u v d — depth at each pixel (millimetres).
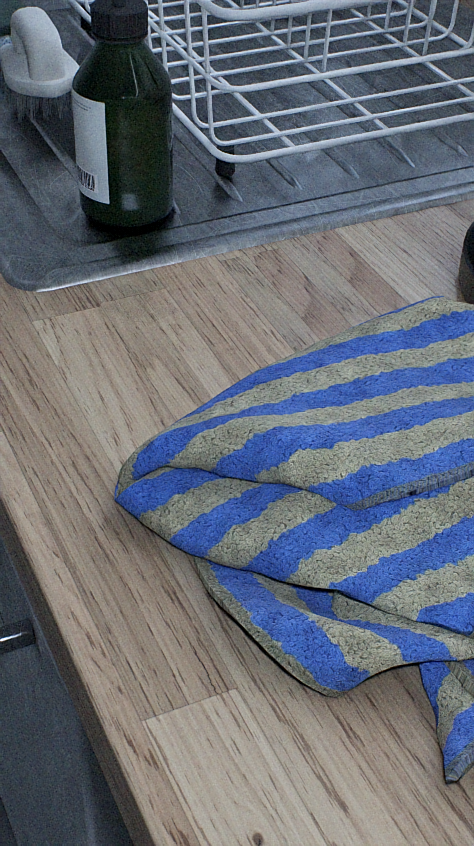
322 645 473
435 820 445
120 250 749
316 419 533
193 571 540
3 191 805
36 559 544
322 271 740
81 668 496
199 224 776
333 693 480
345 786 455
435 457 505
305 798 451
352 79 976
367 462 506
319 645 473
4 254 740
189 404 634
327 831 440
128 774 457
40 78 867
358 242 767
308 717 480
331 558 499
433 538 499
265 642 483
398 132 847
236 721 477
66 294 714
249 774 458
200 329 688
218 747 468
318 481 509
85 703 499
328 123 853
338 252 757
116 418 624
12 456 599
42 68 864
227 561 524
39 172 841
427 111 931
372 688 491
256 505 526
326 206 798
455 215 797
